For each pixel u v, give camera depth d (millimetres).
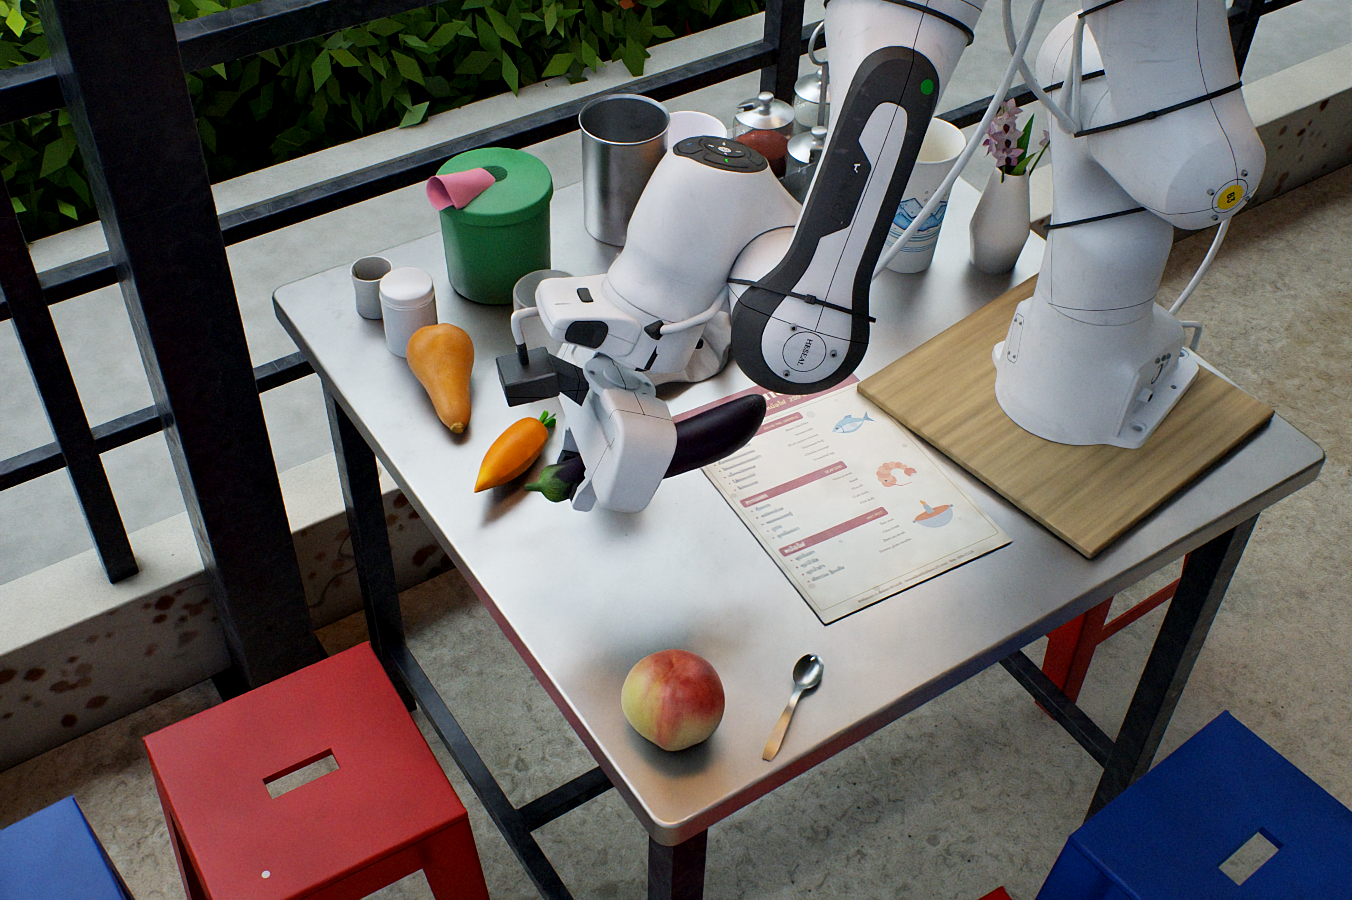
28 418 2581
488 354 1588
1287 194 3137
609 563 1387
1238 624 2319
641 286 1152
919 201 1625
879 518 1434
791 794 2086
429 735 2140
